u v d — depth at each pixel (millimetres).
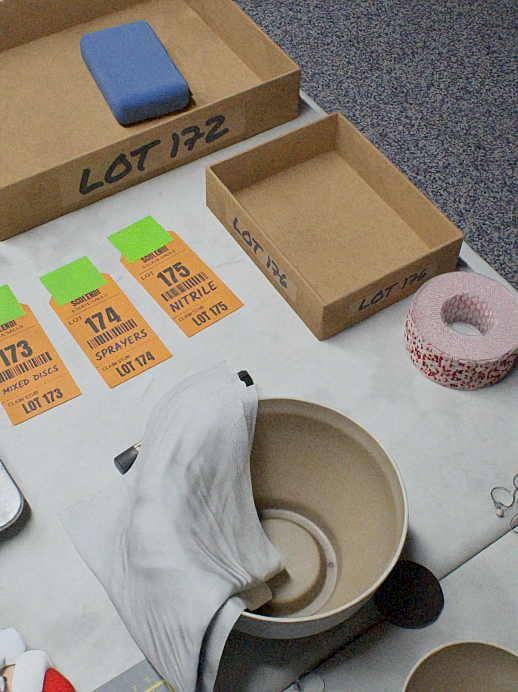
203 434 653
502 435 788
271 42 977
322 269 880
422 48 2258
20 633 682
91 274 872
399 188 899
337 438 689
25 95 1007
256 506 734
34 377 806
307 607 695
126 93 961
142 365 817
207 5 1062
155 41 1011
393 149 2057
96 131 978
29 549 719
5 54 1044
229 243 900
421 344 797
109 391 802
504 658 620
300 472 722
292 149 936
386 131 2089
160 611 603
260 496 729
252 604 639
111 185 921
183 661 590
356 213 922
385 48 2255
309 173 951
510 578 716
